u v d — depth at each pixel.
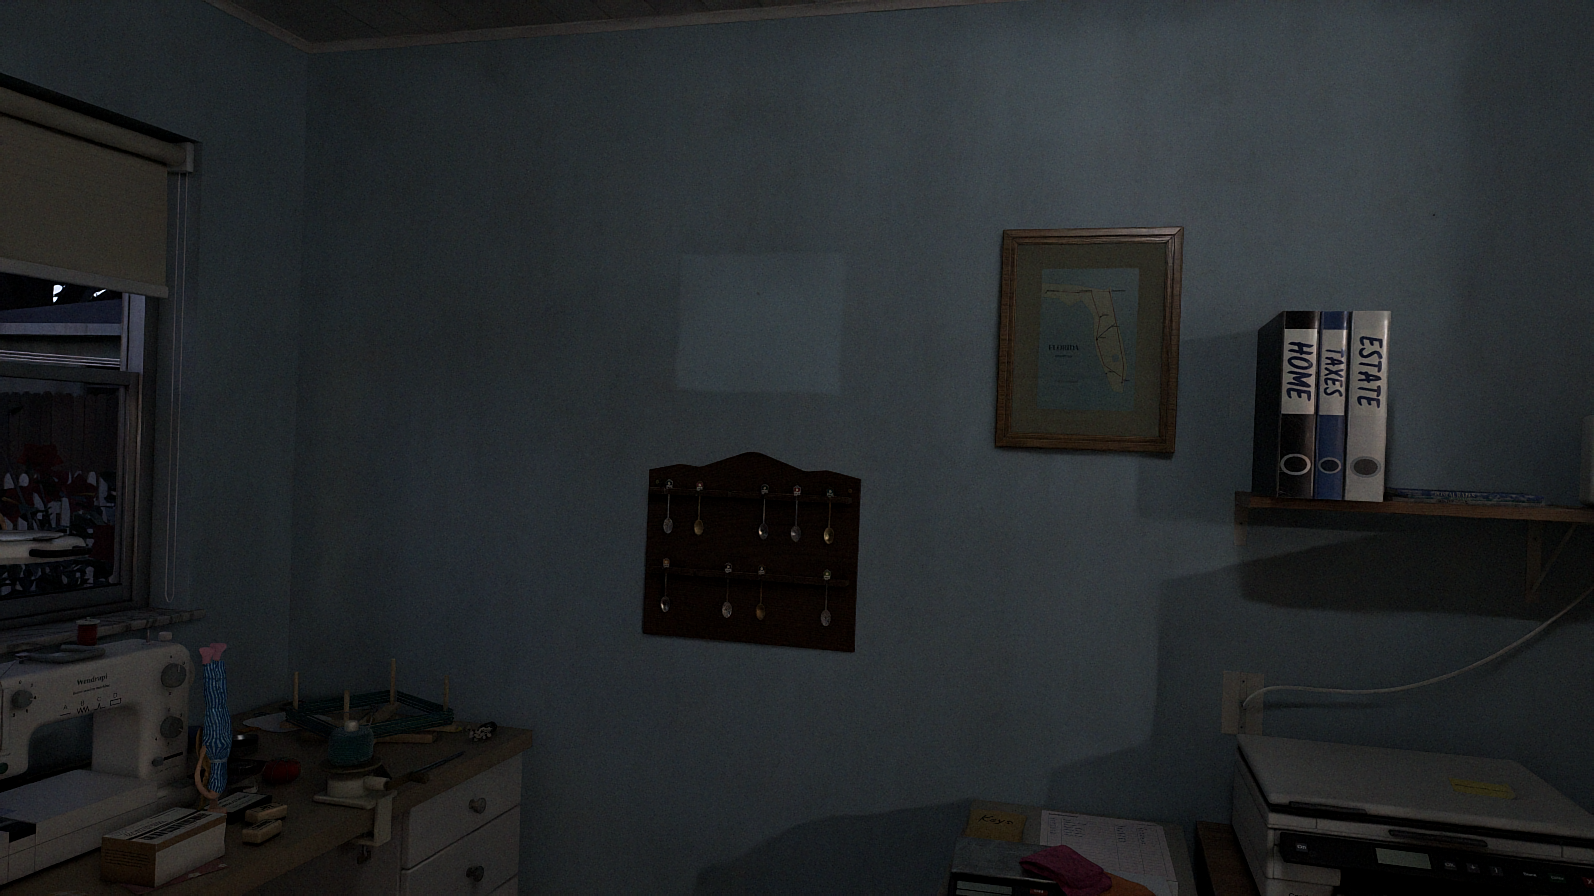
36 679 1.529
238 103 2.374
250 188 2.416
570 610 2.380
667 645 2.318
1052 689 2.098
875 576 2.194
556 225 2.392
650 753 2.328
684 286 2.309
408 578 2.493
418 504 2.486
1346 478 1.700
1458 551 1.909
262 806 1.746
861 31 2.205
